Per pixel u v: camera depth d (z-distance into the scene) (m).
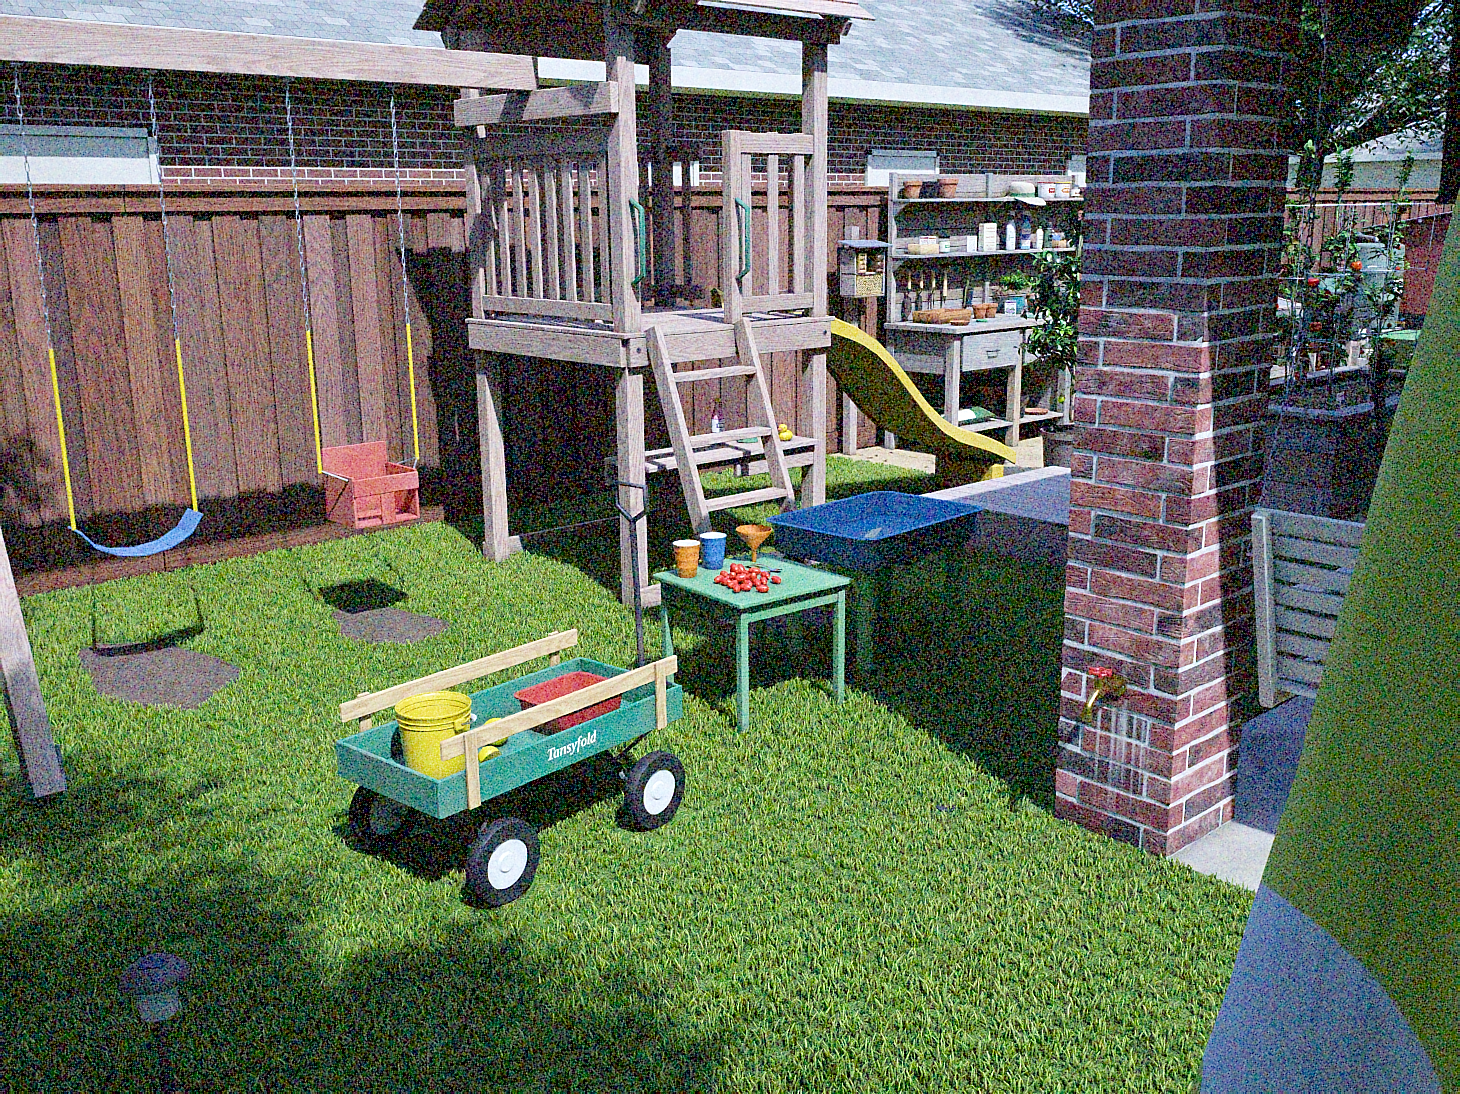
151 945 3.263
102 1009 3.029
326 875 3.604
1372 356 8.988
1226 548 3.599
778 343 6.279
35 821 3.944
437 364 7.512
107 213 6.262
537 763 3.553
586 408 8.239
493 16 6.425
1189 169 3.286
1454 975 0.133
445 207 7.362
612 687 3.729
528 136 6.006
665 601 4.813
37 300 6.114
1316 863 0.146
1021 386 10.567
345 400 7.202
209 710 4.797
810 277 6.420
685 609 5.997
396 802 3.783
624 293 5.684
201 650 5.493
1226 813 3.864
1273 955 0.151
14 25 4.512
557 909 3.441
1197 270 3.317
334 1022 2.969
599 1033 2.908
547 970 3.132
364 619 5.899
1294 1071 0.145
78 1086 2.763
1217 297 3.347
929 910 3.376
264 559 6.884
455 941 3.293
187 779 4.253
